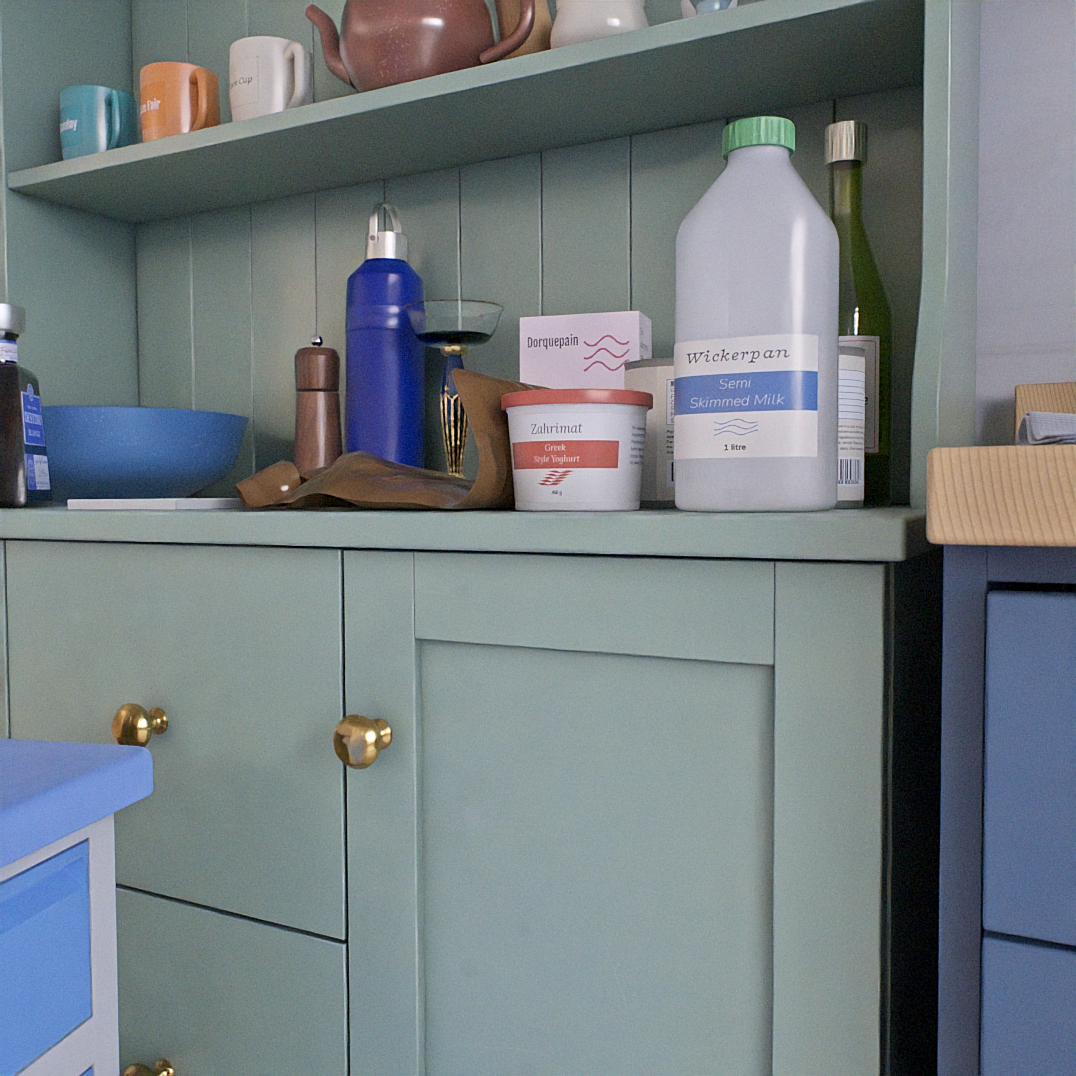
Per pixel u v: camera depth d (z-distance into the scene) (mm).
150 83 1120
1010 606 446
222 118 1274
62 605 814
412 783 664
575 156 1054
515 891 640
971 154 841
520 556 621
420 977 671
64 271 1262
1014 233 901
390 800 672
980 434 920
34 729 836
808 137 945
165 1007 777
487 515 617
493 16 1093
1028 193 895
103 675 795
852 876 536
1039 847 444
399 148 1059
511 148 1061
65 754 592
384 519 651
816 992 547
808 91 913
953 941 479
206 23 1281
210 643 741
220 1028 751
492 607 631
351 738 645
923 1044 665
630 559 587
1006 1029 453
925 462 698
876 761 528
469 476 1128
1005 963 452
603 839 611
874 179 920
